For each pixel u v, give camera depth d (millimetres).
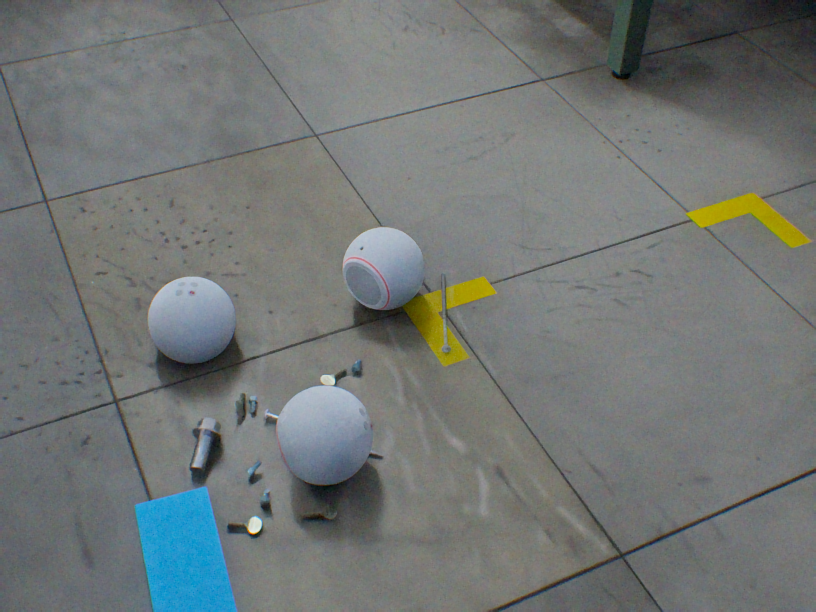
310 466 983
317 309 1238
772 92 1636
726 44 1753
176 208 1383
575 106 1595
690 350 1197
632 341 1206
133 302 1242
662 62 1703
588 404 1131
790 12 1845
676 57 1717
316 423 979
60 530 996
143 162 1461
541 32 1772
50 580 955
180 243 1327
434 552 985
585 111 1585
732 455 1081
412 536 998
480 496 1035
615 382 1157
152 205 1387
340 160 1474
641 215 1389
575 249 1332
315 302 1247
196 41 1728
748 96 1626
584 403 1132
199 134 1517
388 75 1655
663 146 1516
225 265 1296
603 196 1419
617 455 1078
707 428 1108
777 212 1399
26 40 1720
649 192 1428
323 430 977
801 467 1070
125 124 1534
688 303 1258
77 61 1671
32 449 1070
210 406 1119
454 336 1206
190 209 1381
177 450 1073
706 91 1636
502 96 1613
